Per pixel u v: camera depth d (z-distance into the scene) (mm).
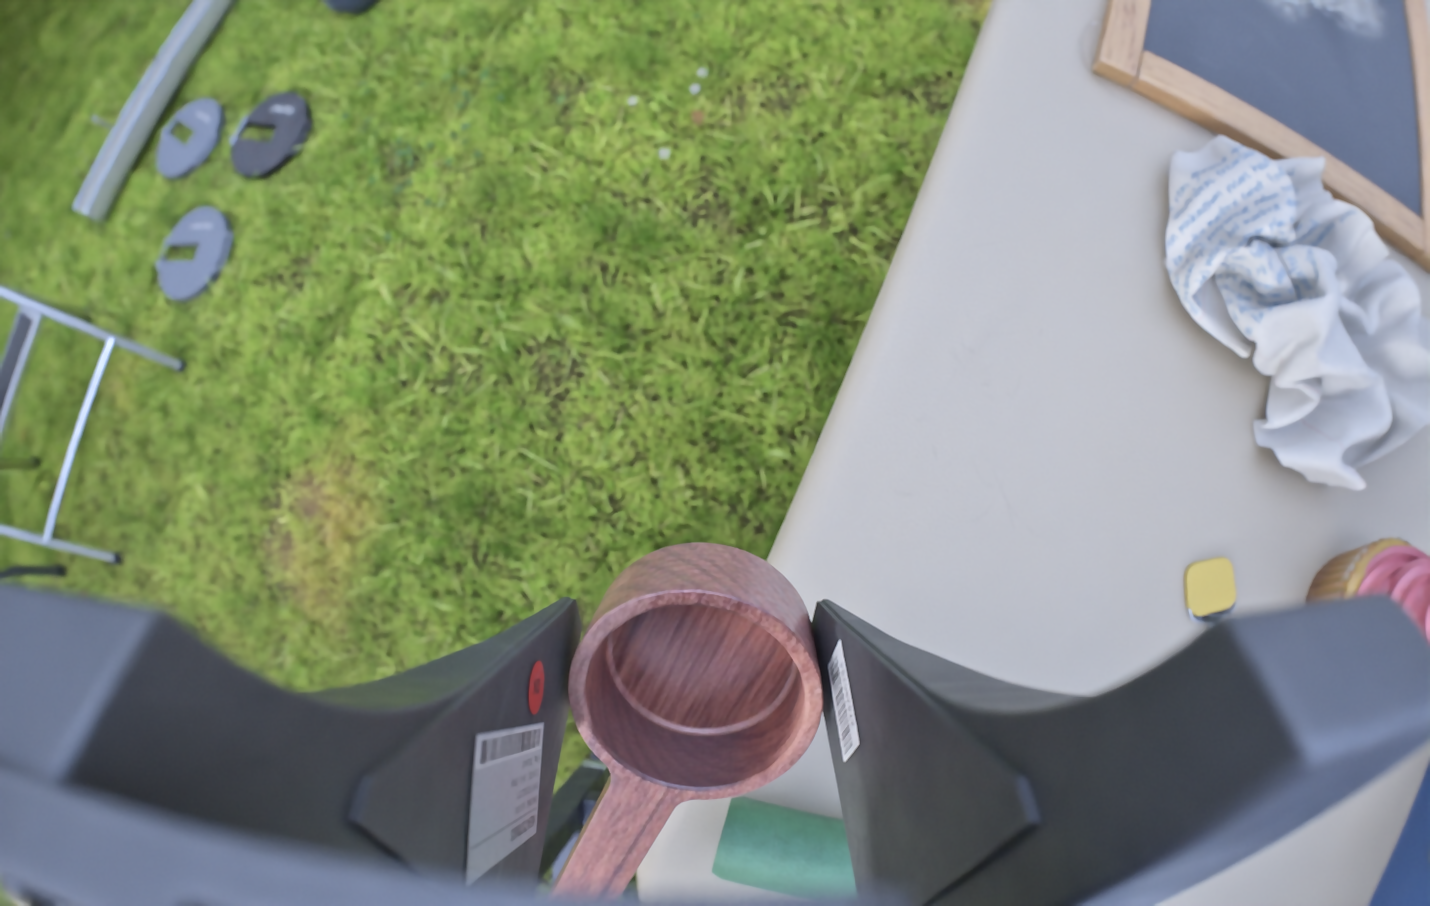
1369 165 223
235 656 1015
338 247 1102
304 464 1049
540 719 107
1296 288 200
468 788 72
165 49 1187
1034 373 234
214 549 1040
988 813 57
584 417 1009
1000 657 221
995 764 57
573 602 135
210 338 1079
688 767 132
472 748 75
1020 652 221
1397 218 216
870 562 230
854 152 1016
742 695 143
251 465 1057
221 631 1012
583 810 734
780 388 982
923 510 231
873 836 94
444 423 1001
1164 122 243
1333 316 179
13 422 1157
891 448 235
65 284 1170
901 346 239
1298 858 195
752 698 143
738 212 1024
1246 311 202
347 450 1032
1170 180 230
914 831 77
